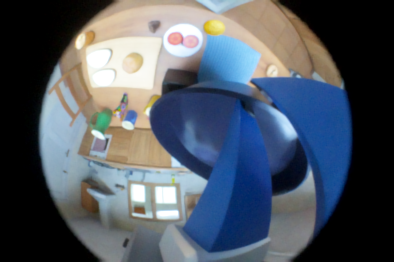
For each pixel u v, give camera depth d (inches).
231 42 8.03
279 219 29.26
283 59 22.13
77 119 29.75
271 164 5.87
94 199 30.24
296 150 3.38
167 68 11.76
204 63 11.61
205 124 6.94
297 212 20.08
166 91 10.33
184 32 6.68
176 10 3.21
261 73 12.24
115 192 49.13
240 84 2.93
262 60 9.72
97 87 9.55
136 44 6.26
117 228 28.44
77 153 29.65
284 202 38.98
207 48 9.29
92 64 4.46
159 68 11.46
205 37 7.68
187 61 11.16
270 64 9.67
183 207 63.98
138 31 4.78
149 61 9.38
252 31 15.40
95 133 12.59
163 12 3.11
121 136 57.15
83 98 26.35
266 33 13.27
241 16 9.74
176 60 10.78
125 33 4.07
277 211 41.11
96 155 41.74
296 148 3.36
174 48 8.62
